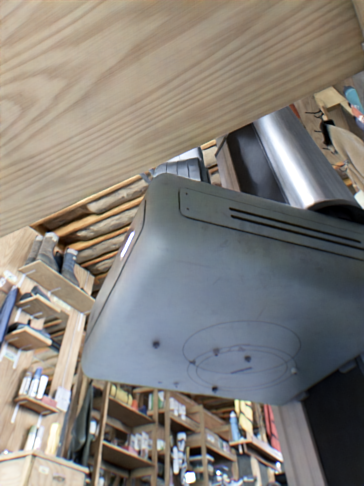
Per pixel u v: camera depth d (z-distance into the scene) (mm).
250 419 3107
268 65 314
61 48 305
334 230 284
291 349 292
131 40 301
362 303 251
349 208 324
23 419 2217
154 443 3731
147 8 286
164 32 297
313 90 328
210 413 5572
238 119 347
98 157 375
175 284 238
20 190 403
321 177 371
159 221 229
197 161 505
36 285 2624
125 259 267
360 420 283
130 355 299
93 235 3143
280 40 301
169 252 220
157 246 220
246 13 288
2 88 328
